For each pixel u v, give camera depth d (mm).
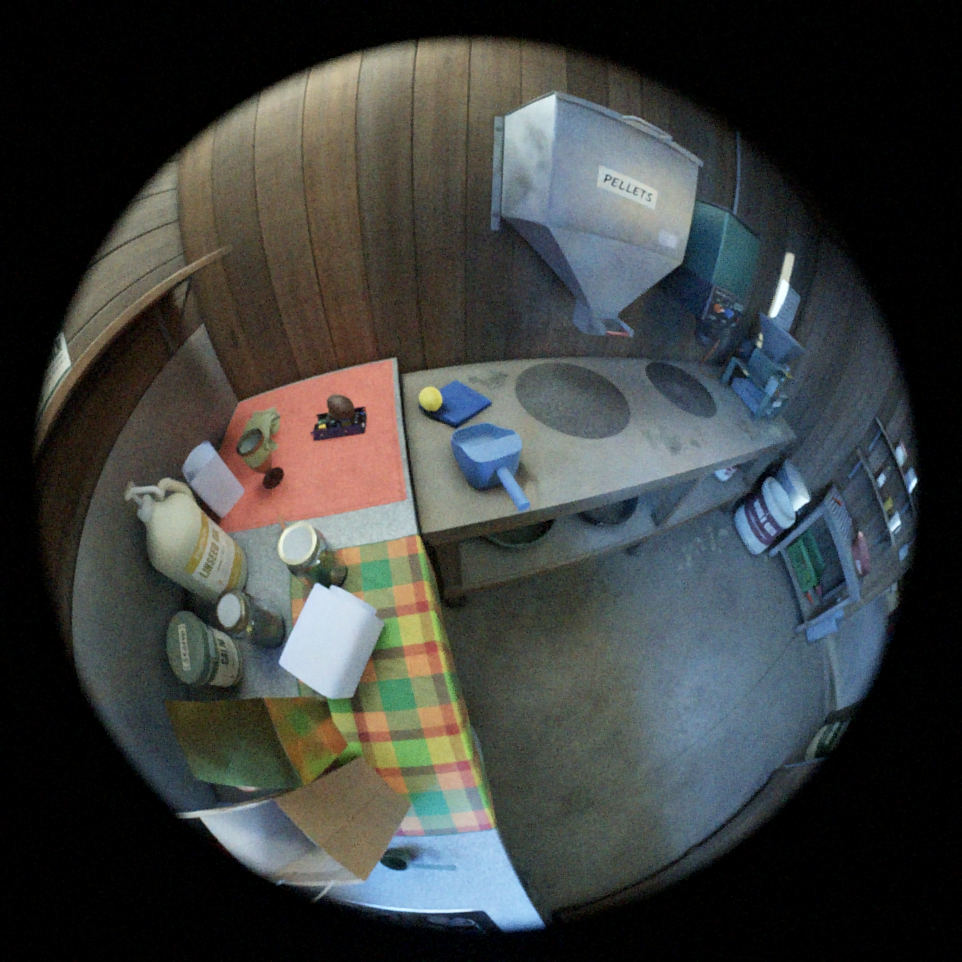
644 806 601
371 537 548
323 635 344
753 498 1403
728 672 997
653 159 244
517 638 1251
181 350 453
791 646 941
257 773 93
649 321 973
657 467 755
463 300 811
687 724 874
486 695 1092
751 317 948
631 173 295
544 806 716
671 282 749
